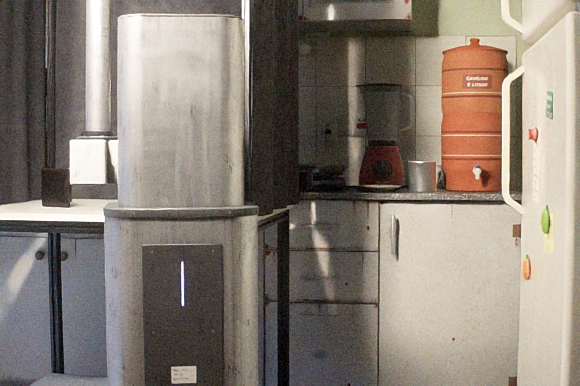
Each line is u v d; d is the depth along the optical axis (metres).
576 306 1.294
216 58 1.547
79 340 3.044
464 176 2.902
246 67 2.099
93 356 3.037
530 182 1.724
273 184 2.385
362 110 3.359
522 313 1.825
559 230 1.358
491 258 2.811
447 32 3.302
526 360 1.736
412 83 3.323
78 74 2.858
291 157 2.579
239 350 1.555
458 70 2.890
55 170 2.459
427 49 3.309
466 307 2.830
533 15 1.658
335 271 2.895
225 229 1.538
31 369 3.080
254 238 1.576
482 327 2.824
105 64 1.710
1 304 3.088
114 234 1.525
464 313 2.832
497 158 2.885
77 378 2.797
